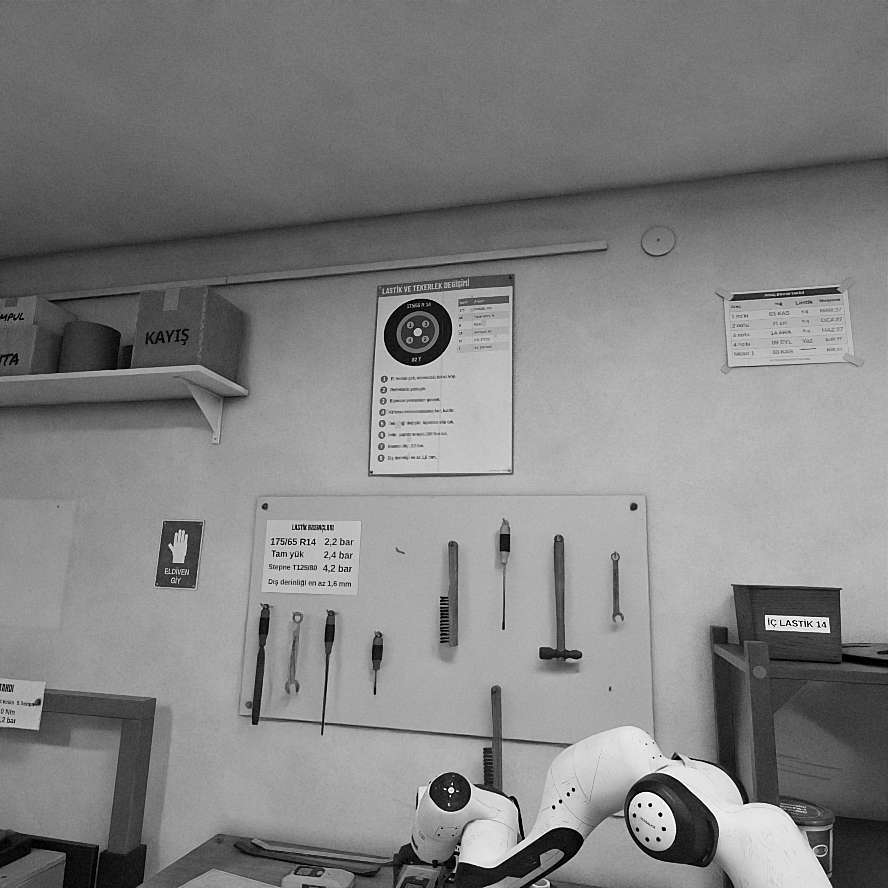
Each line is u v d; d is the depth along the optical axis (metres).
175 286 2.162
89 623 2.000
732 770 1.465
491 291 1.891
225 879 1.499
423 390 1.880
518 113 1.572
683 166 1.757
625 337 1.772
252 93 1.530
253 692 1.809
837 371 1.623
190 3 1.290
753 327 1.692
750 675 1.139
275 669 1.807
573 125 1.609
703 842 0.806
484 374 1.844
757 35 1.330
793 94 1.488
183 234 2.187
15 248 2.316
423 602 1.744
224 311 1.960
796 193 1.738
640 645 1.591
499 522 1.738
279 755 1.772
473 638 1.693
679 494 1.656
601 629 1.621
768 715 1.120
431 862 1.158
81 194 1.967
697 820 0.811
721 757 1.476
